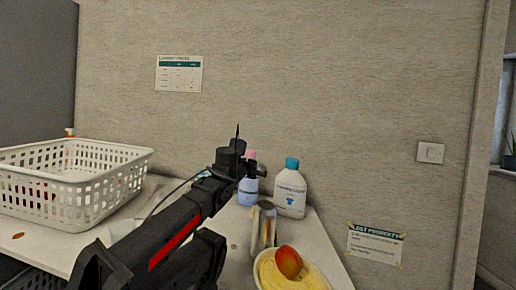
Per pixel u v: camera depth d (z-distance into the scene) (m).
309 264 0.443
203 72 0.970
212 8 0.952
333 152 0.819
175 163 1.019
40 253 0.480
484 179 0.680
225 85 0.940
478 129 0.682
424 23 0.731
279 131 0.876
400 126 0.755
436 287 0.733
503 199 1.404
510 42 1.441
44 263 0.453
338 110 0.812
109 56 1.123
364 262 0.795
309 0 0.835
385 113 0.768
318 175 0.836
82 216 0.549
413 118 0.744
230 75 0.933
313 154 0.840
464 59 0.701
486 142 0.677
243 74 0.916
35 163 0.818
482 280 1.466
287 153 0.869
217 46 0.948
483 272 1.477
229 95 0.936
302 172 0.853
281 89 0.871
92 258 0.228
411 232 0.751
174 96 1.015
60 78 1.101
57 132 1.110
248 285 0.437
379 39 0.770
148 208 0.705
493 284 1.411
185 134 1.001
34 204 0.568
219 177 0.431
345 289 0.446
